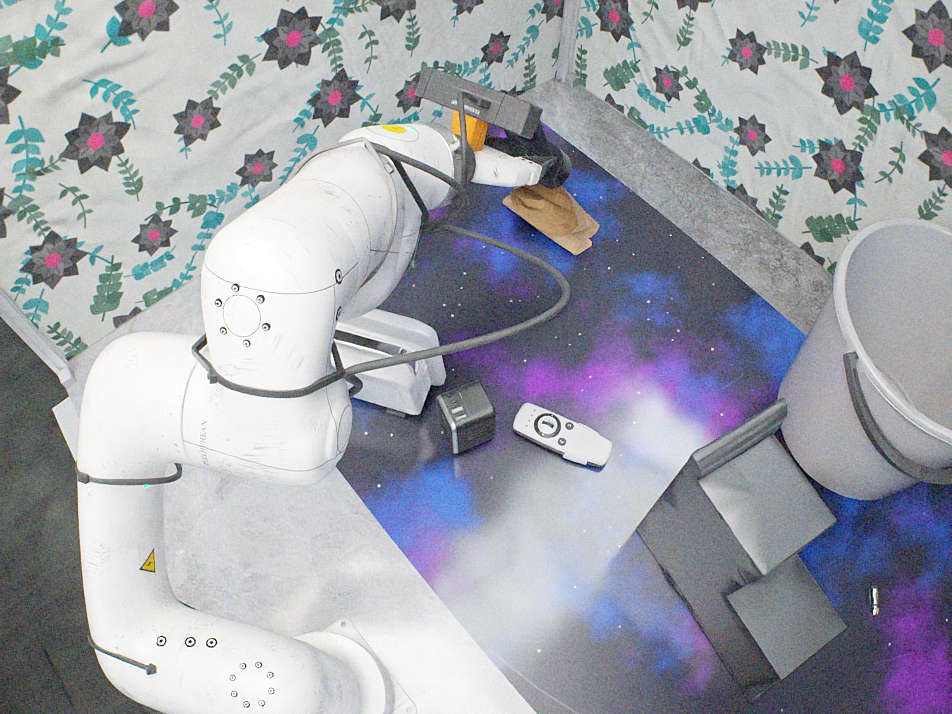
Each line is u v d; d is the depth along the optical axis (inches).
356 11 30.08
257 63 28.56
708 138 37.83
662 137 40.94
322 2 28.42
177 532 28.27
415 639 26.22
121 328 33.83
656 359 33.05
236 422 13.58
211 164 30.90
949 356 28.47
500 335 15.59
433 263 36.00
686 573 25.34
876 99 27.29
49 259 27.71
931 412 29.92
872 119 28.12
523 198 37.72
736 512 20.55
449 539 28.40
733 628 23.22
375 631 26.36
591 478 29.86
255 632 16.71
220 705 15.11
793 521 20.30
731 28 31.66
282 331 12.54
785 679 25.07
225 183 32.36
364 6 30.16
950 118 24.59
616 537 28.45
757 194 37.27
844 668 25.15
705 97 36.09
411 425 31.14
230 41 26.73
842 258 24.32
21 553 60.34
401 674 25.48
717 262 36.29
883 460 24.50
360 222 14.89
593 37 40.27
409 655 25.88
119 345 14.71
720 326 34.10
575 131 41.68
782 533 20.12
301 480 14.48
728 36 32.15
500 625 26.53
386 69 34.18
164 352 14.45
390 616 26.69
